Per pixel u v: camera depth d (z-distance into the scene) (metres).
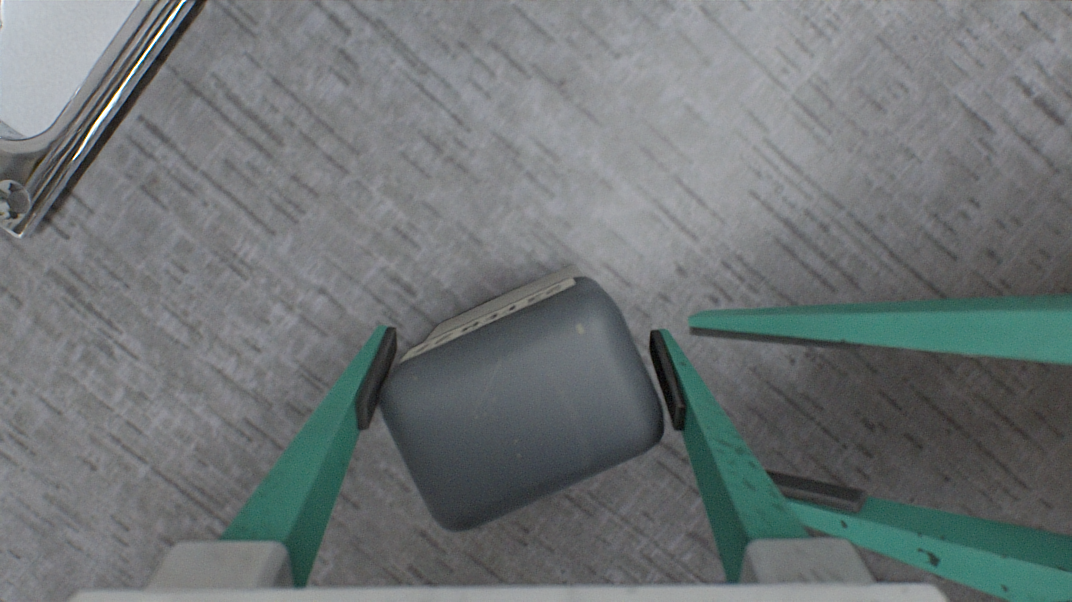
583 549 0.223
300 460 0.109
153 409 0.212
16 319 0.207
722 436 0.119
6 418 0.210
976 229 0.216
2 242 0.204
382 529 0.219
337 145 0.205
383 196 0.207
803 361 0.219
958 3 0.208
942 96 0.211
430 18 0.202
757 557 0.091
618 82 0.206
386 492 0.218
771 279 0.215
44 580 0.217
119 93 0.187
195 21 0.199
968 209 0.215
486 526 0.221
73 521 0.215
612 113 0.207
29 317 0.207
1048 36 0.210
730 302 0.216
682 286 0.214
